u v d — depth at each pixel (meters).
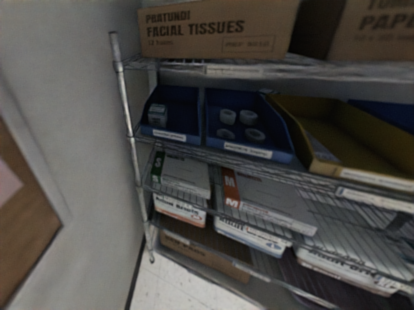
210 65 0.320
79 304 0.397
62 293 0.343
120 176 0.603
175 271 0.816
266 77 0.690
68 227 0.354
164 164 0.637
